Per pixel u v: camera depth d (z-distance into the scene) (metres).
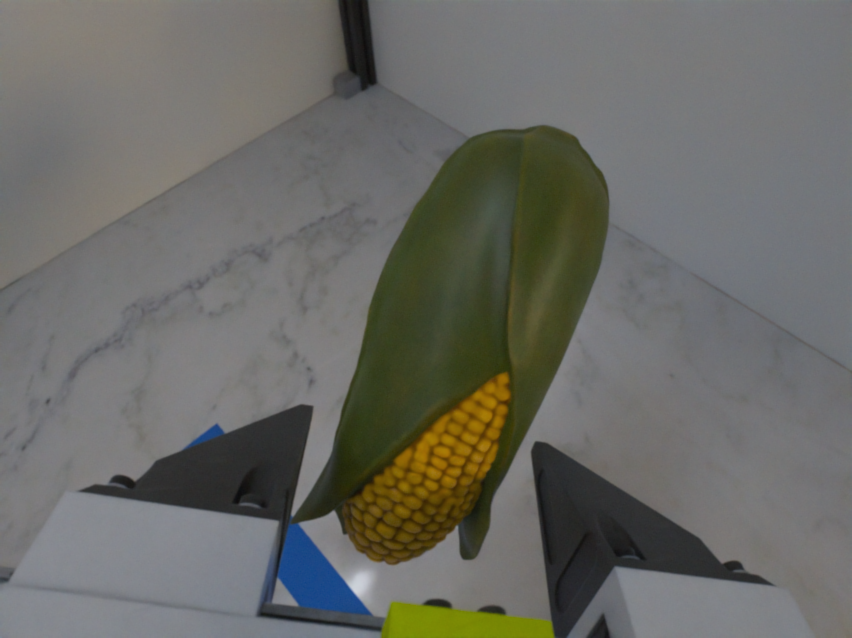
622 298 0.418
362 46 0.540
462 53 0.466
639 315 0.410
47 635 0.090
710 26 0.311
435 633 0.093
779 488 0.336
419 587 0.316
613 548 0.141
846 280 0.341
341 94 0.568
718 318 0.405
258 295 0.436
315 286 0.438
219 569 0.106
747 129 0.331
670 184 0.394
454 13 0.446
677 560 0.134
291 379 0.393
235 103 0.503
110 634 0.092
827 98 0.290
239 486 0.129
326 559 0.326
